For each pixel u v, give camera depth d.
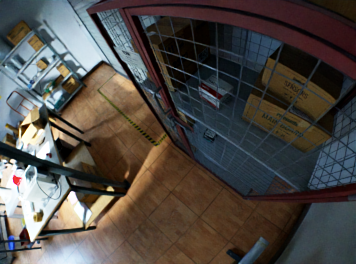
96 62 2.926
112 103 2.256
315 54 0.100
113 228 1.358
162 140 1.742
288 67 0.288
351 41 0.061
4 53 1.111
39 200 0.703
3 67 1.335
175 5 0.176
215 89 0.542
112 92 2.397
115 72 2.693
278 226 1.048
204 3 0.144
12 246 1.123
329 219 0.636
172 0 0.167
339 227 0.500
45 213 0.707
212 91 0.541
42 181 0.684
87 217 1.262
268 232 1.050
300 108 0.336
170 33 0.463
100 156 1.834
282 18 0.099
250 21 0.128
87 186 1.210
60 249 1.281
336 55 0.082
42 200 0.723
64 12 1.709
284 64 0.294
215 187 1.377
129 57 0.486
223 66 0.697
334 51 0.081
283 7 0.089
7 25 1.036
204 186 1.405
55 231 0.864
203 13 0.159
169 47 0.483
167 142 1.718
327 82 0.245
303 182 0.383
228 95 0.552
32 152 1.011
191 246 1.151
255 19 0.121
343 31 0.062
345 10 0.070
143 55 0.388
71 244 1.309
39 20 1.445
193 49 0.592
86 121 2.227
